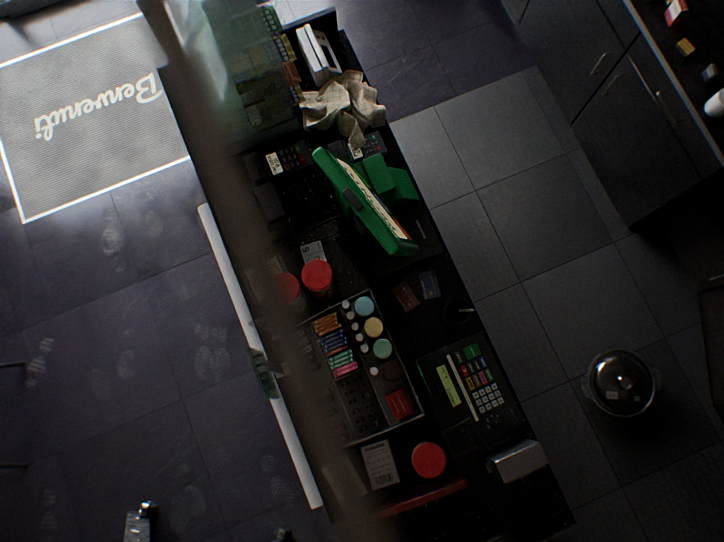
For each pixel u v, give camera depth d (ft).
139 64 9.838
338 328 4.712
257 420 8.548
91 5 10.091
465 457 5.505
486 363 5.534
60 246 9.150
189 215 9.244
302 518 8.249
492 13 9.993
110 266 9.073
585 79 8.260
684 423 8.489
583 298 8.903
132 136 9.551
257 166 5.454
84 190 9.353
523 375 8.658
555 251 9.067
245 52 4.703
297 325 0.293
